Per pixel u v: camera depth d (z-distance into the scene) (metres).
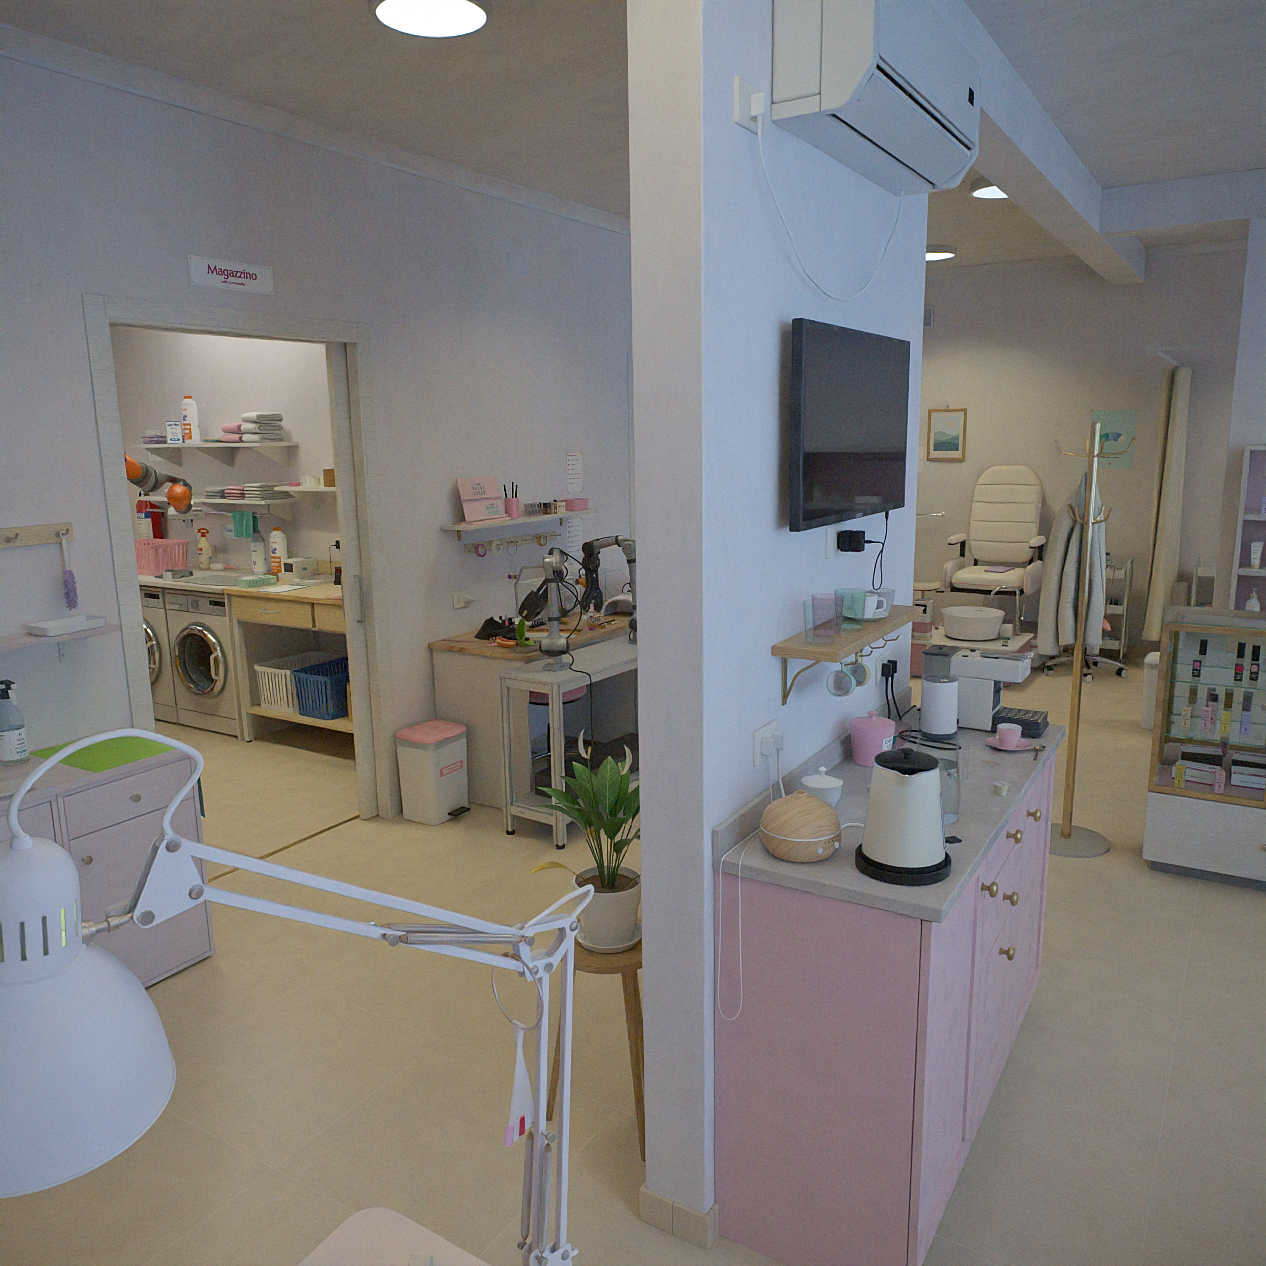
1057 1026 2.943
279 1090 2.715
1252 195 4.879
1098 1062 2.774
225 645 5.799
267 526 6.287
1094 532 4.014
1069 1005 3.048
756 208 1.937
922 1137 1.902
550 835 4.403
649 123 1.785
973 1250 2.149
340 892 0.822
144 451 6.810
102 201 3.271
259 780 5.175
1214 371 6.975
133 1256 2.172
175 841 0.712
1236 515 5.173
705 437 1.845
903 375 2.602
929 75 2.119
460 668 4.683
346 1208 2.296
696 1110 2.122
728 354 1.893
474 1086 2.718
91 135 3.222
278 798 4.912
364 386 4.267
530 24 2.988
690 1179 2.164
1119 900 3.712
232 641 5.727
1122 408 7.311
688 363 1.827
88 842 3.009
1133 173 4.901
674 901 2.056
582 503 5.501
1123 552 7.474
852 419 2.314
